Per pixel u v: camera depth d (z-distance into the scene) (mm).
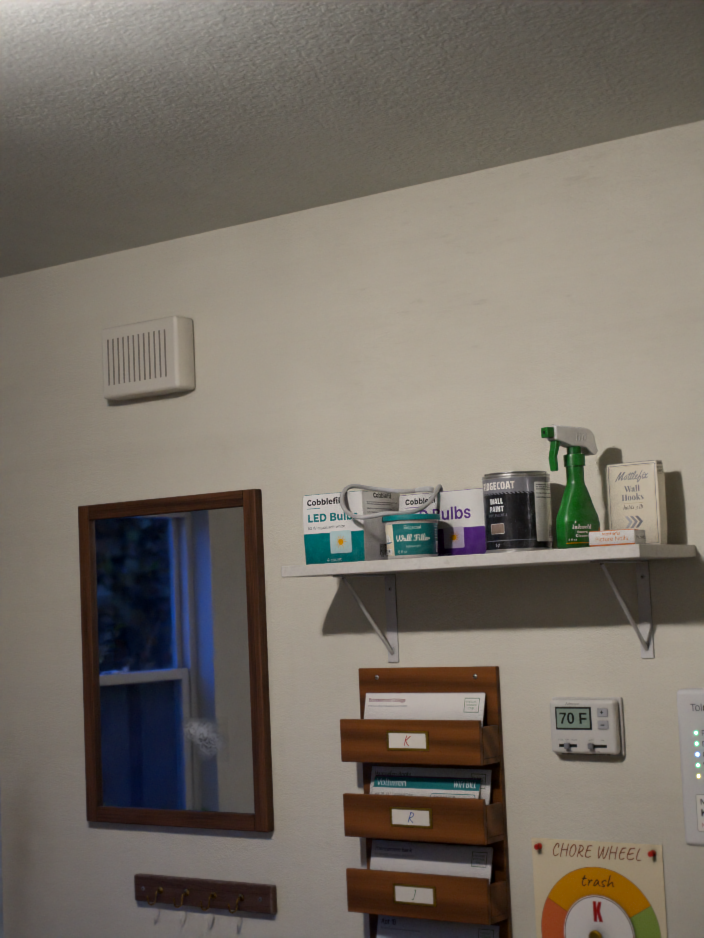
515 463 2672
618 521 2490
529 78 2262
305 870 2892
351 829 2748
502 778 2653
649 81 2300
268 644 2964
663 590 2506
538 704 2627
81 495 3265
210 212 2946
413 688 2758
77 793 3237
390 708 2770
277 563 2960
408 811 2679
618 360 2568
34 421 3355
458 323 2749
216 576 3029
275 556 2963
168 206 2889
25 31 1999
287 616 2941
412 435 2795
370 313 2859
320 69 2186
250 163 2632
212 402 3069
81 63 2122
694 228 2501
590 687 2573
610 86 2314
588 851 2561
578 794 2578
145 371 3099
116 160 2582
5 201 2807
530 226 2674
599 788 2557
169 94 2264
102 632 3198
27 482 3360
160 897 3070
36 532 3338
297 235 2964
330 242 2918
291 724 2925
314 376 2927
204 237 3098
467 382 2733
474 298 2732
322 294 2924
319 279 2930
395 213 2836
